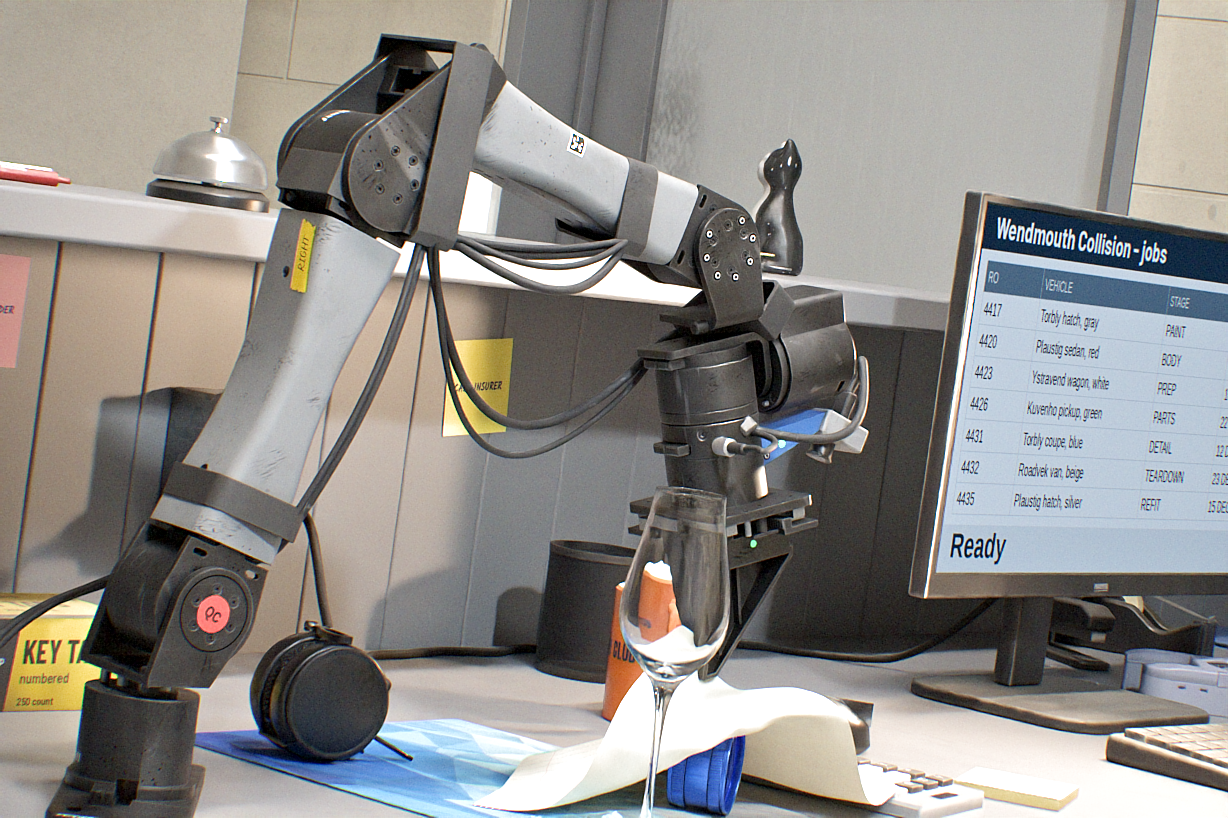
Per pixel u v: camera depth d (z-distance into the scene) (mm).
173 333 2388
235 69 4935
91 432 2338
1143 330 2806
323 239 1854
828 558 3084
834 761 2101
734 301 2039
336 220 1855
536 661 2611
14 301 2265
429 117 1879
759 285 2050
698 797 2067
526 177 1939
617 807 2060
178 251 2096
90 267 2317
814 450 2126
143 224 2068
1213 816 2366
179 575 1819
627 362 2808
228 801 1910
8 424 2276
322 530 2538
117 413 2355
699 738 2028
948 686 2772
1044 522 2719
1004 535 2672
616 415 2805
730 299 2037
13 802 1822
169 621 1809
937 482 2591
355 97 1927
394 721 2270
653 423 2847
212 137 2267
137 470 2377
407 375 2591
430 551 2640
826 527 3074
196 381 2412
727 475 2054
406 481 2606
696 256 2020
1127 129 4014
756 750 2118
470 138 1892
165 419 2392
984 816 2228
